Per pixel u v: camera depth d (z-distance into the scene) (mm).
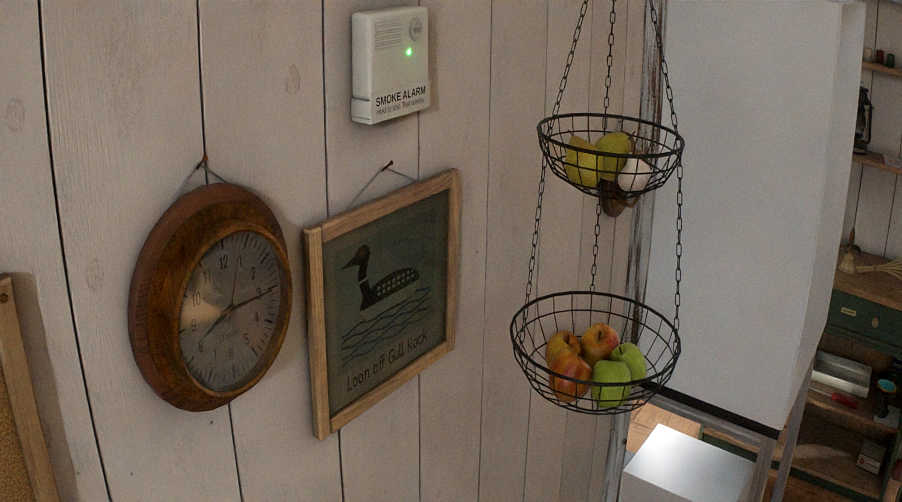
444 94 1038
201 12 686
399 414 1107
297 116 824
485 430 1339
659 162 1811
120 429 702
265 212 790
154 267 684
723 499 2172
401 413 1111
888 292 2584
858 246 2952
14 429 584
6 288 549
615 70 1493
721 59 1632
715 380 1849
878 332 2602
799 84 1518
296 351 900
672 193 1809
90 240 637
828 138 1509
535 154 1283
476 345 1250
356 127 907
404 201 982
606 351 1224
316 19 814
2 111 534
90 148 617
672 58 1715
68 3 564
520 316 1358
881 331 2592
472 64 1078
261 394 864
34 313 598
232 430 840
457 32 1033
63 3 560
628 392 1136
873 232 2916
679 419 3476
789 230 1621
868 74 2761
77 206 618
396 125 968
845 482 2831
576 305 1557
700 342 1854
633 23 1525
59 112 582
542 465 1588
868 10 2684
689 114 1724
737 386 1809
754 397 1782
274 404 885
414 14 898
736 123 1649
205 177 737
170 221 689
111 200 648
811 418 3277
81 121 603
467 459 1307
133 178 664
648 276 1912
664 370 1086
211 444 812
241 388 768
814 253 1596
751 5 1546
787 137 1571
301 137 836
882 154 2779
